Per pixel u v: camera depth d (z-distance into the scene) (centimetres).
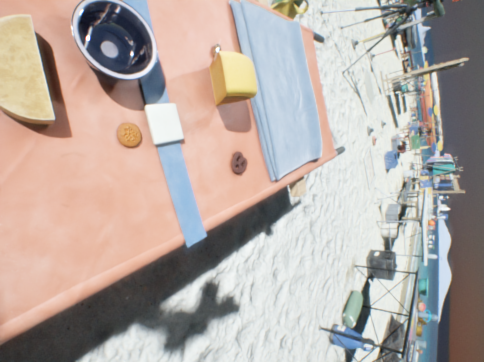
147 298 91.8
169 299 99.1
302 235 187.7
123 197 37.0
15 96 25.1
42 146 29.2
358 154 320.9
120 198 36.6
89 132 33.7
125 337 83.8
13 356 59.2
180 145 45.5
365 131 361.1
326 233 223.5
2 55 24.0
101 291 79.3
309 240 196.5
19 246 26.6
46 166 29.5
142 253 38.3
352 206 287.8
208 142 51.0
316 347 201.7
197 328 108.7
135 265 37.1
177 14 46.0
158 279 96.1
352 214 286.5
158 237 40.7
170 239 42.3
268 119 64.1
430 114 1032.4
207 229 48.9
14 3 26.6
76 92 32.5
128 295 86.3
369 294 342.5
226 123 55.5
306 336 188.0
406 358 156.6
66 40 31.4
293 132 74.5
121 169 37.1
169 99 44.5
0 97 24.1
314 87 94.8
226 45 56.9
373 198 375.9
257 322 141.7
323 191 222.3
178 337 100.7
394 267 314.1
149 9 41.3
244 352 131.7
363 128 352.8
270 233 155.7
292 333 171.6
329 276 226.1
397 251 560.7
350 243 277.0
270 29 68.4
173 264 101.8
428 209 447.8
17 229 26.6
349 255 273.1
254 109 62.3
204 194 49.2
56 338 67.6
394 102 671.5
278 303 159.2
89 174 33.4
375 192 389.2
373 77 452.5
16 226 26.6
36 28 28.6
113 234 35.3
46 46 29.5
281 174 68.0
